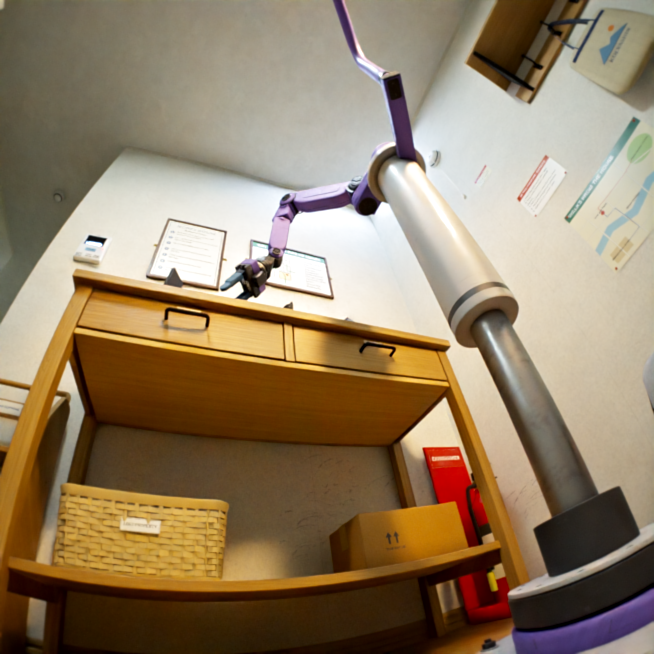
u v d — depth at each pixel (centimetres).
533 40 118.9
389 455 123.3
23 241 225.9
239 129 207.7
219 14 157.0
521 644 24.3
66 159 193.7
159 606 66.5
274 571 83.6
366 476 115.0
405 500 109.2
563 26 101.3
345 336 95.7
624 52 72.9
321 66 187.6
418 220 64.5
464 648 55.7
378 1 163.1
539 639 22.1
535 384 40.1
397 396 98.8
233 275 91.0
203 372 78.3
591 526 26.5
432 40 181.4
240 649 66.8
